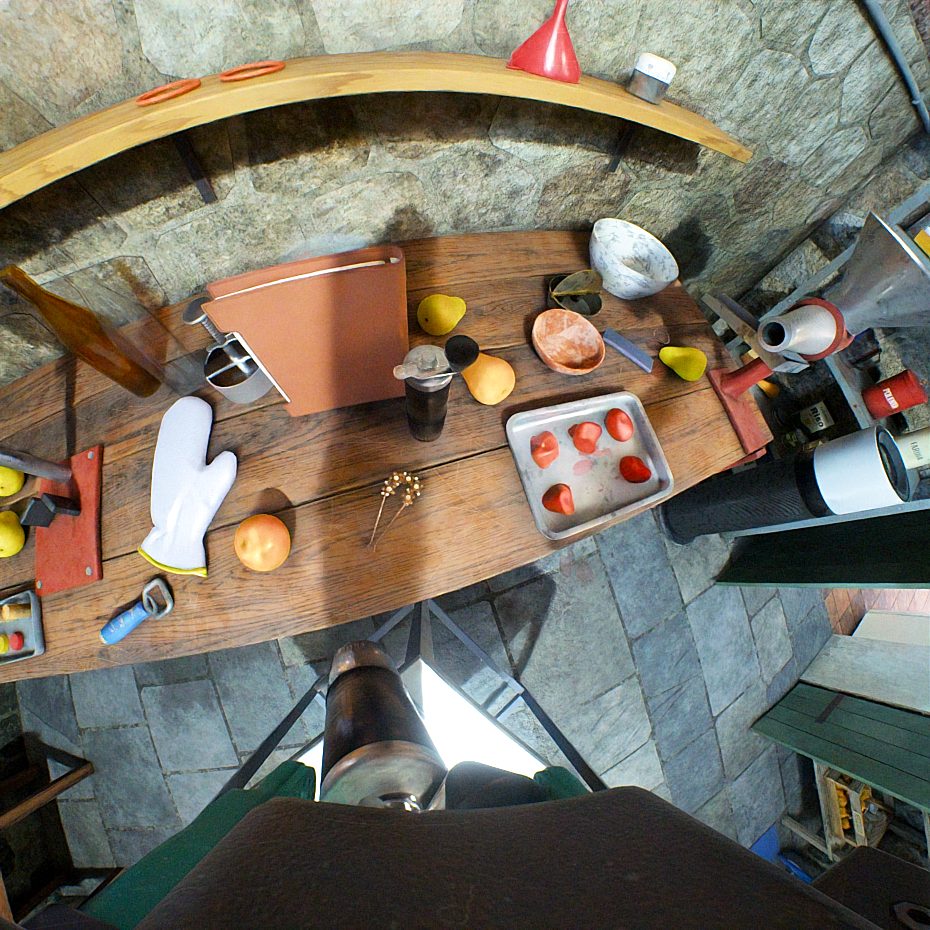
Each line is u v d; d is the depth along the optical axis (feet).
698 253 2.654
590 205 1.904
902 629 3.137
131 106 0.518
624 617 3.900
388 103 1.014
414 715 0.373
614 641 3.781
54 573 0.925
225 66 0.636
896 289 0.594
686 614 3.984
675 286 2.082
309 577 1.179
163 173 0.883
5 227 0.631
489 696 3.428
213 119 0.581
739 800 2.928
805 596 4.259
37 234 0.744
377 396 1.412
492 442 1.450
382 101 0.997
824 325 0.872
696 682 3.634
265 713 3.010
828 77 0.825
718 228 2.283
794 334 0.845
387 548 1.256
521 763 0.981
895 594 4.553
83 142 0.436
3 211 0.583
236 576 1.134
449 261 1.810
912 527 1.872
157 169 0.853
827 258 2.402
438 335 1.557
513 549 1.309
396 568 1.235
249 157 1.022
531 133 1.309
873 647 3.079
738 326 1.146
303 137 1.040
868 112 0.969
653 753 3.242
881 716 2.074
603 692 3.539
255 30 0.568
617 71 0.979
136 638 0.961
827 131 1.176
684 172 1.655
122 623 0.900
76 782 1.887
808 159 1.446
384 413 1.437
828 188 1.735
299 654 3.337
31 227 0.705
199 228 1.219
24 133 0.448
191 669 3.018
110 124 0.461
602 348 1.534
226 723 2.869
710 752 3.244
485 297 1.736
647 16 0.712
